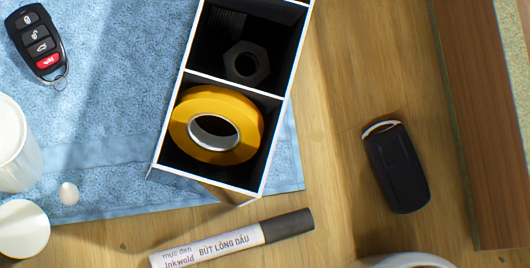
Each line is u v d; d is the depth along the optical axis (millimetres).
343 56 939
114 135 925
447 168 920
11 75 935
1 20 944
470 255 906
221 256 909
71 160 921
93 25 942
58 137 925
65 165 920
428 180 918
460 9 862
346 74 936
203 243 896
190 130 853
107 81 933
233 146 847
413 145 924
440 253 907
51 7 946
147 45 938
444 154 922
